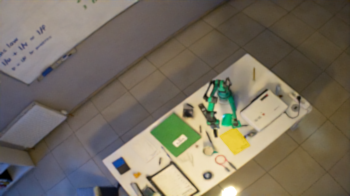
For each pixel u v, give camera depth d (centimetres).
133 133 303.4
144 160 211.4
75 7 209.8
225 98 204.1
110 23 254.7
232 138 201.5
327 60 278.7
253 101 199.0
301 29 300.8
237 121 164.9
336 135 247.2
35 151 327.4
